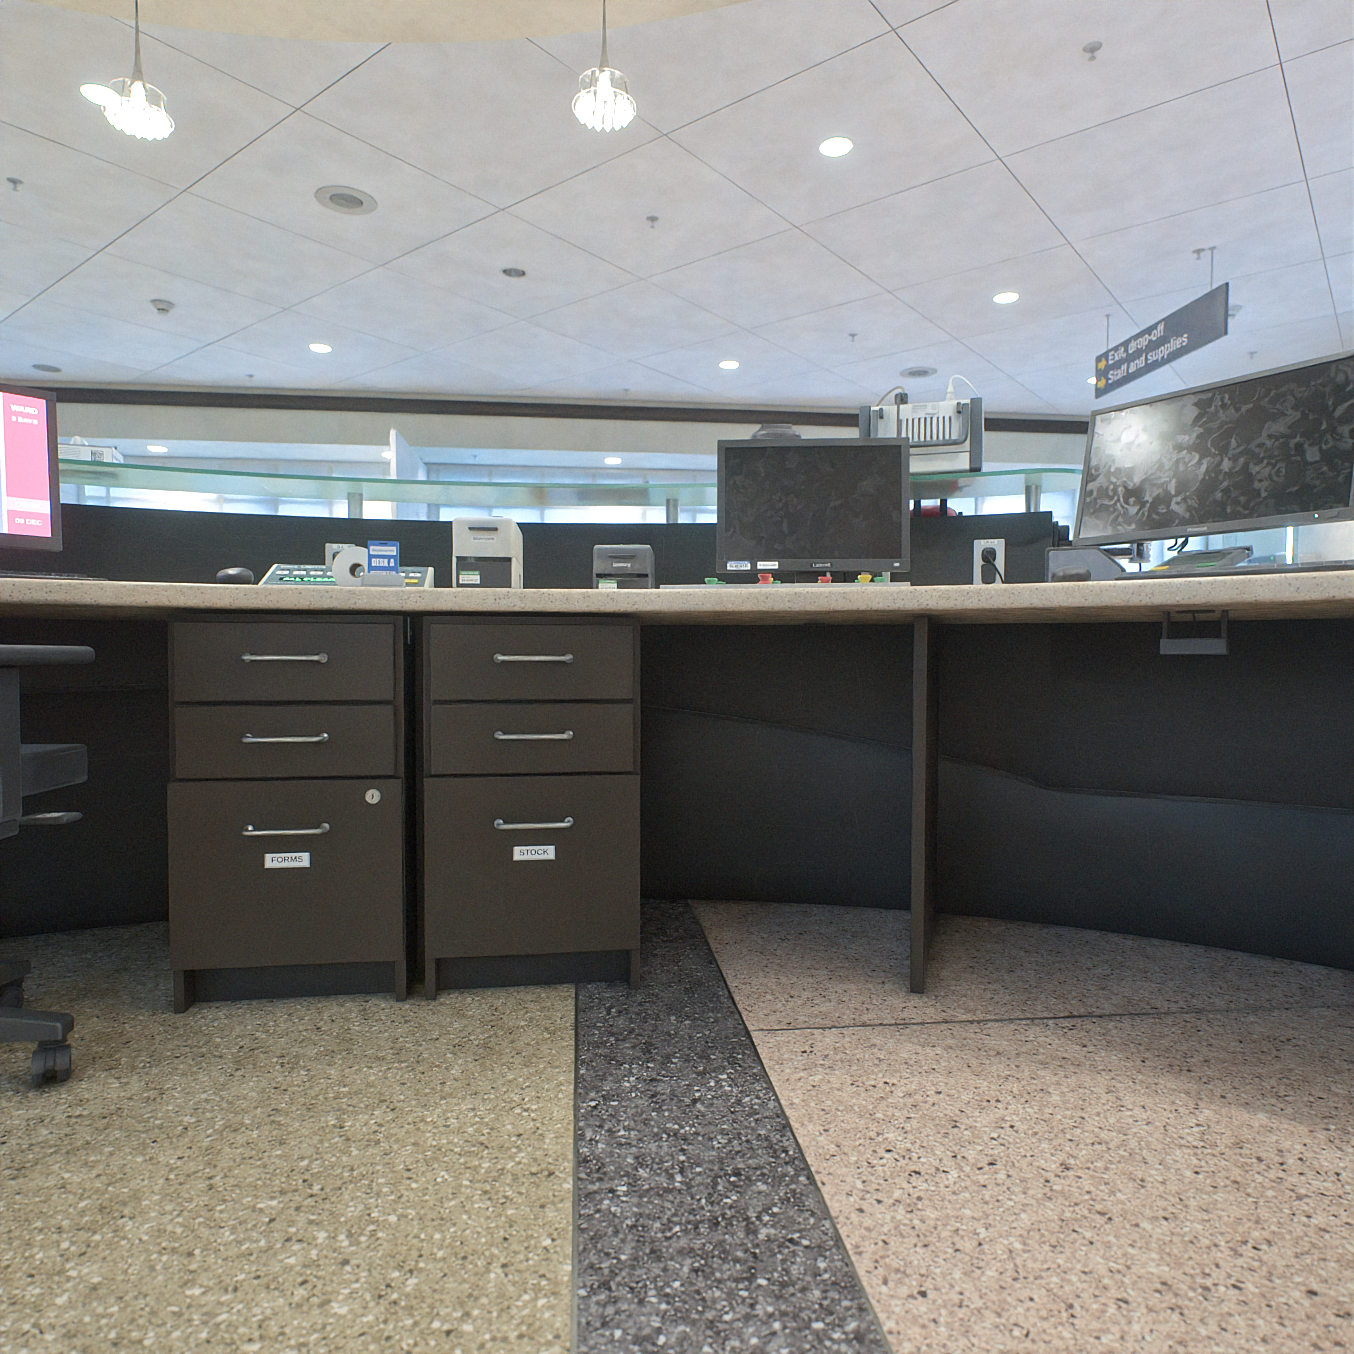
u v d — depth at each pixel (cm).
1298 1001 169.8
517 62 417.2
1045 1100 131.7
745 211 556.6
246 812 161.5
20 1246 98.6
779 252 613.0
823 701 233.1
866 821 231.6
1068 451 1024.8
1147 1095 133.2
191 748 159.9
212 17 246.4
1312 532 973.1
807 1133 122.4
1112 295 685.8
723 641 236.5
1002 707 220.6
